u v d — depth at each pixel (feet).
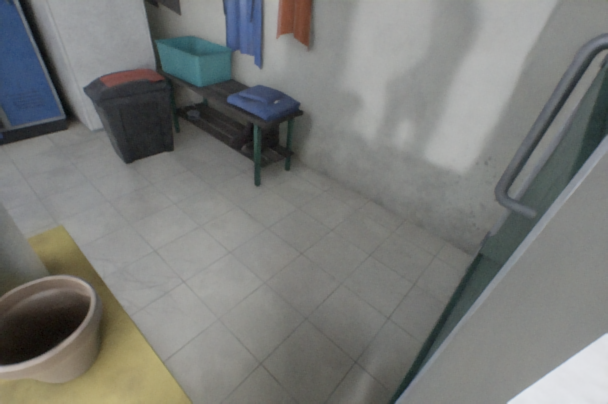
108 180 6.057
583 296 0.351
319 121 6.391
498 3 3.718
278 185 6.473
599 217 0.461
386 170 5.808
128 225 5.181
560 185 1.053
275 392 3.440
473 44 4.060
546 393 0.329
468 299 2.455
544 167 3.391
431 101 4.726
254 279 4.583
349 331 4.089
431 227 5.684
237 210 5.739
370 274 4.869
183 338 3.806
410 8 4.373
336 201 6.241
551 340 0.360
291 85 6.482
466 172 4.832
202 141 7.587
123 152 6.320
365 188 6.336
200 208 5.683
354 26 5.030
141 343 1.368
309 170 7.038
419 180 5.437
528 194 3.204
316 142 6.703
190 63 6.157
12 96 6.300
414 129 5.098
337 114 6.010
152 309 4.061
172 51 6.329
